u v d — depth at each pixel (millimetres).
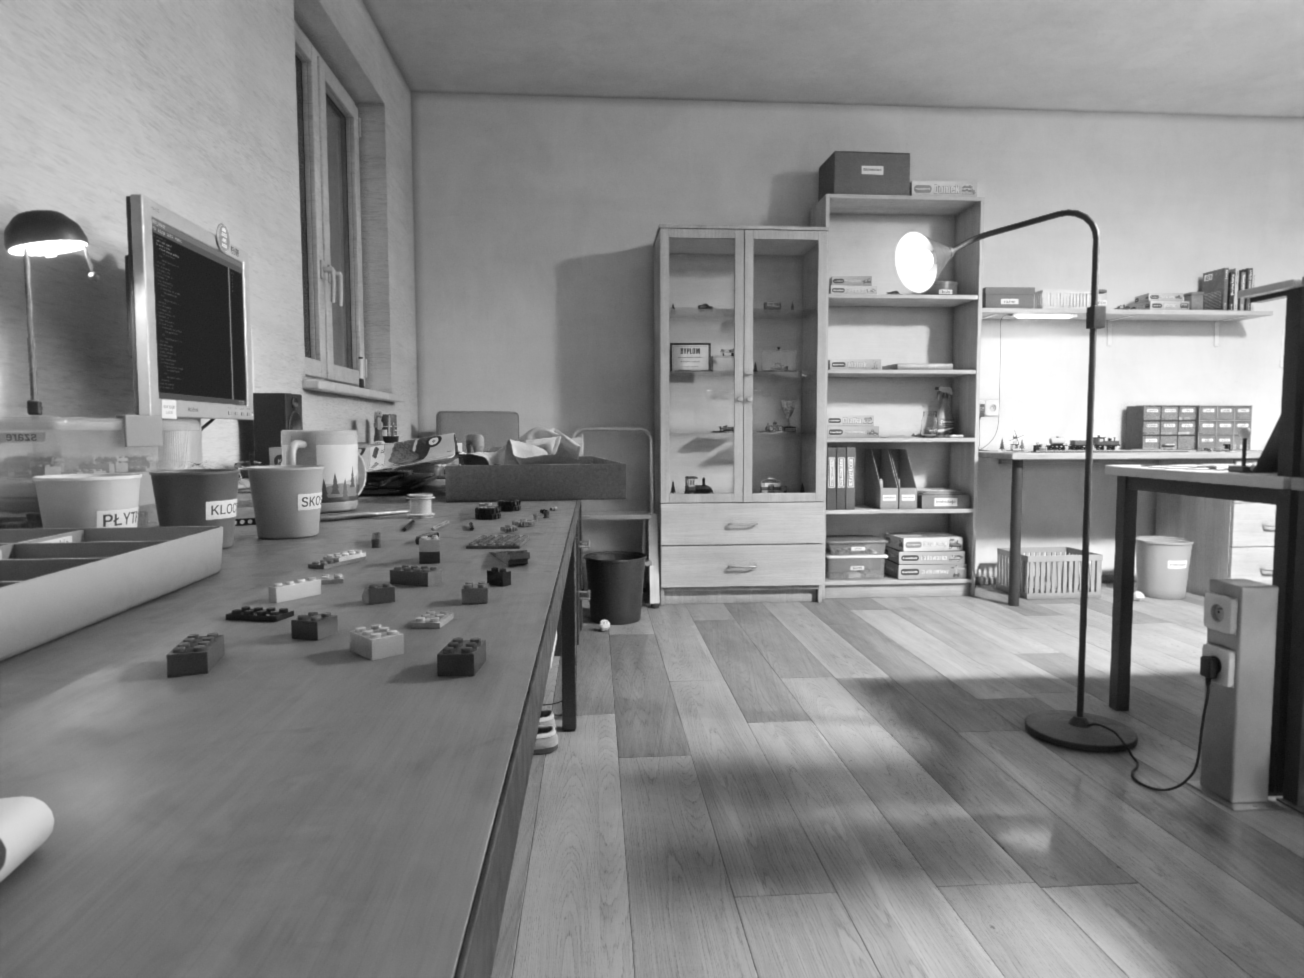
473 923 174
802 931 1381
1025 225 2274
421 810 225
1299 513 1818
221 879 191
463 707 310
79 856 201
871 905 1456
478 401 4231
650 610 3866
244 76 2131
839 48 3642
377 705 312
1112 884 1524
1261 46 3631
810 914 1430
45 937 169
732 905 1458
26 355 1304
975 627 3518
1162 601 4045
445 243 4163
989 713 2445
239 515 1031
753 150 4249
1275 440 1957
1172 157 4423
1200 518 4181
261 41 2243
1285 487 1838
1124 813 1805
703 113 4217
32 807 200
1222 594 1858
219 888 187
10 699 320
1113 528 4545
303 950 165
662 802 1864
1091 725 2236
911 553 4162
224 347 1568
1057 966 1290
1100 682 2745
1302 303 1811
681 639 3324
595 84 4013
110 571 454
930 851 1643
